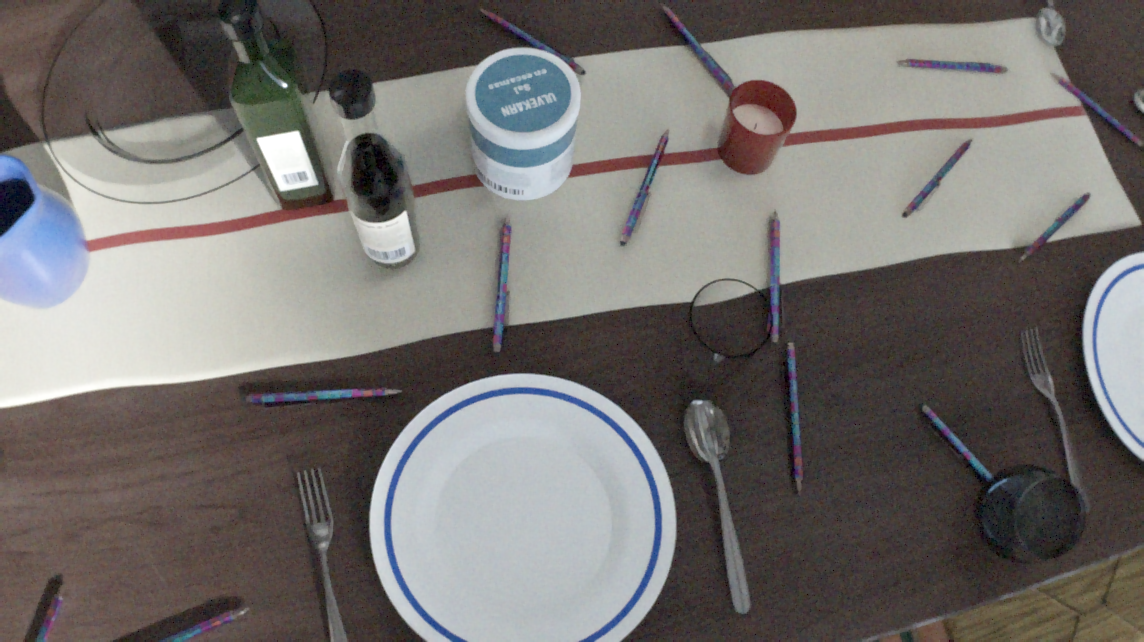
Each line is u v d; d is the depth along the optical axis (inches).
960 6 40.74
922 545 30.52
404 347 32.57
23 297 30.22
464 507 30.22
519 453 31.06
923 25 39.99
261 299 33.00
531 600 29.10
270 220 34.32
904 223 35.64
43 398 30.94
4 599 27.93
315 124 31.54
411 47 37.90
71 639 27.63
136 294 32.81
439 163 35.65
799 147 36.81
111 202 34.32
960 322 34.05
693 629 29.13
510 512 30.23
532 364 32.56
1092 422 32.62
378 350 32.48
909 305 34.23
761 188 35.92
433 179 35.35
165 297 32.83
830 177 36.31
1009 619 40.80
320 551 29.19
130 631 27.95
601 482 30.76
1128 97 39.34
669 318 33.53
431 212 34.77
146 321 32.40
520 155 32.06
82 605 28.14
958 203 36.18
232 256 33.64
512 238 34.49
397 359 32.38
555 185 34.94
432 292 33.44
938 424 31.99
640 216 35.13
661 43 38.60
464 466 30.77
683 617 29.28
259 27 25.83
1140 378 33.25
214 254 33.63
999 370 33.32
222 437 30.88
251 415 31.26
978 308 34.33
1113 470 31.86
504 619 28.57
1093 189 36.95
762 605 29.53
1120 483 31.66
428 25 38.42
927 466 31.69
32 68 36.88
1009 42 40.01
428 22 38.49
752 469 31.40
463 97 36.94
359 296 33.24
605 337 33.11
